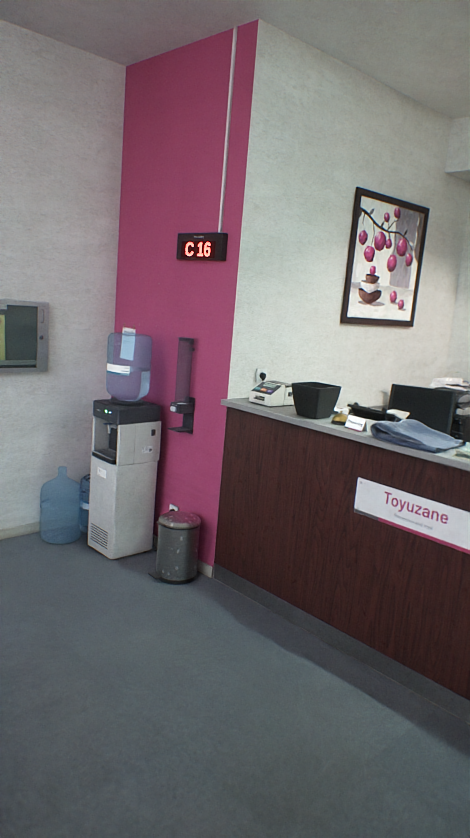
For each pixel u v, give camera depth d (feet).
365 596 9.770
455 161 14.976
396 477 9.203
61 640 9.837
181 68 11.975
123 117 13.441
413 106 13.829
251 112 10.765
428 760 7.892
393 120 13.450
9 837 6.312
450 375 17.032
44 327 12.944
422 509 8.917
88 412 14.300
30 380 13.187
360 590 9.831
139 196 13.249
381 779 7.506
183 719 8.258
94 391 14.297
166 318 12.893
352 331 13.953
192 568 12.133
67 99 12.539
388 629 9.506
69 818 6.592
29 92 12.012
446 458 8.428
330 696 9.006
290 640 10.398
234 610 11.233
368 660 9.842
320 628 10.512
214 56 11.302
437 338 16.535
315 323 13.033
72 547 13.324
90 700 8.479
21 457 13.397
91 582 11.832
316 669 9.639
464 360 16.712
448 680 8.839
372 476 9.507
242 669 9.475
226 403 11.519
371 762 7.772
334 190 12.611
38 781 7.042
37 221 12.614
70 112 12.632
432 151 14.668
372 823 6.857
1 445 13.037
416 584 9.095
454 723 8.649
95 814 6.668
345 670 9.678
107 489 12.637
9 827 6.426
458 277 16.643
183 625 10.582
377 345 14.722
